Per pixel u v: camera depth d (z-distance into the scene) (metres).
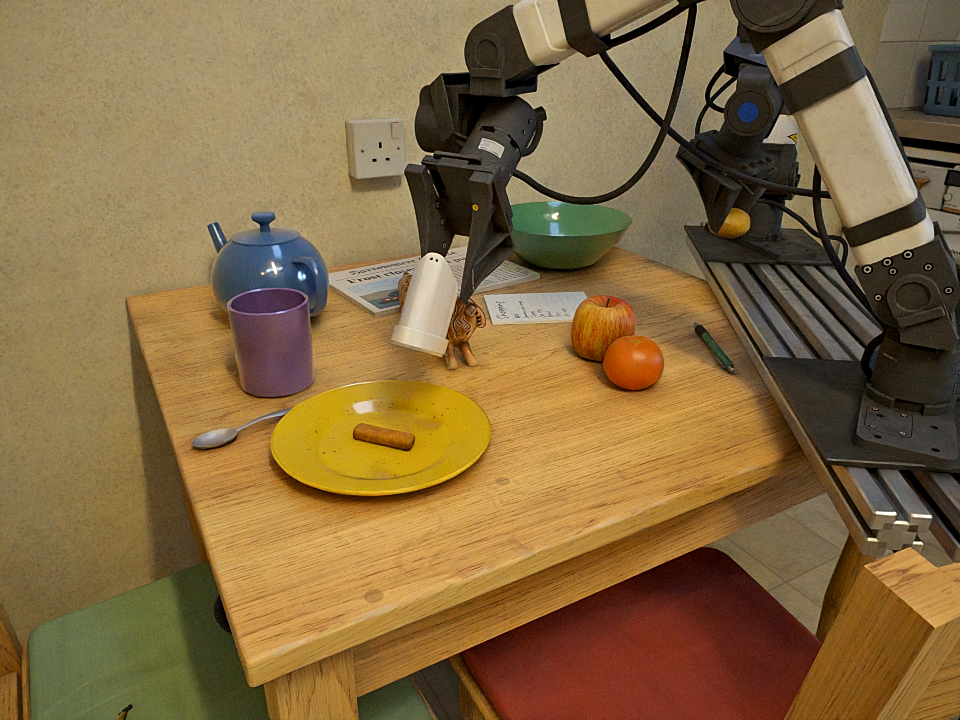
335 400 0.711
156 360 0.830
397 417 0.700
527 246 1.094
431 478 0.585
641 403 0.741
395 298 1.004
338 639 0.466
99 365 1.064
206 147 1.024
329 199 1.142
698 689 0.760
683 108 1.429
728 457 0.648
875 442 0.567
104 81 0.935
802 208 1.728
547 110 1.277
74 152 0.948
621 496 0.593
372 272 1.110
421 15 1.104
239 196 1.072
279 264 0.873
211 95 1.002
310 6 1.022
